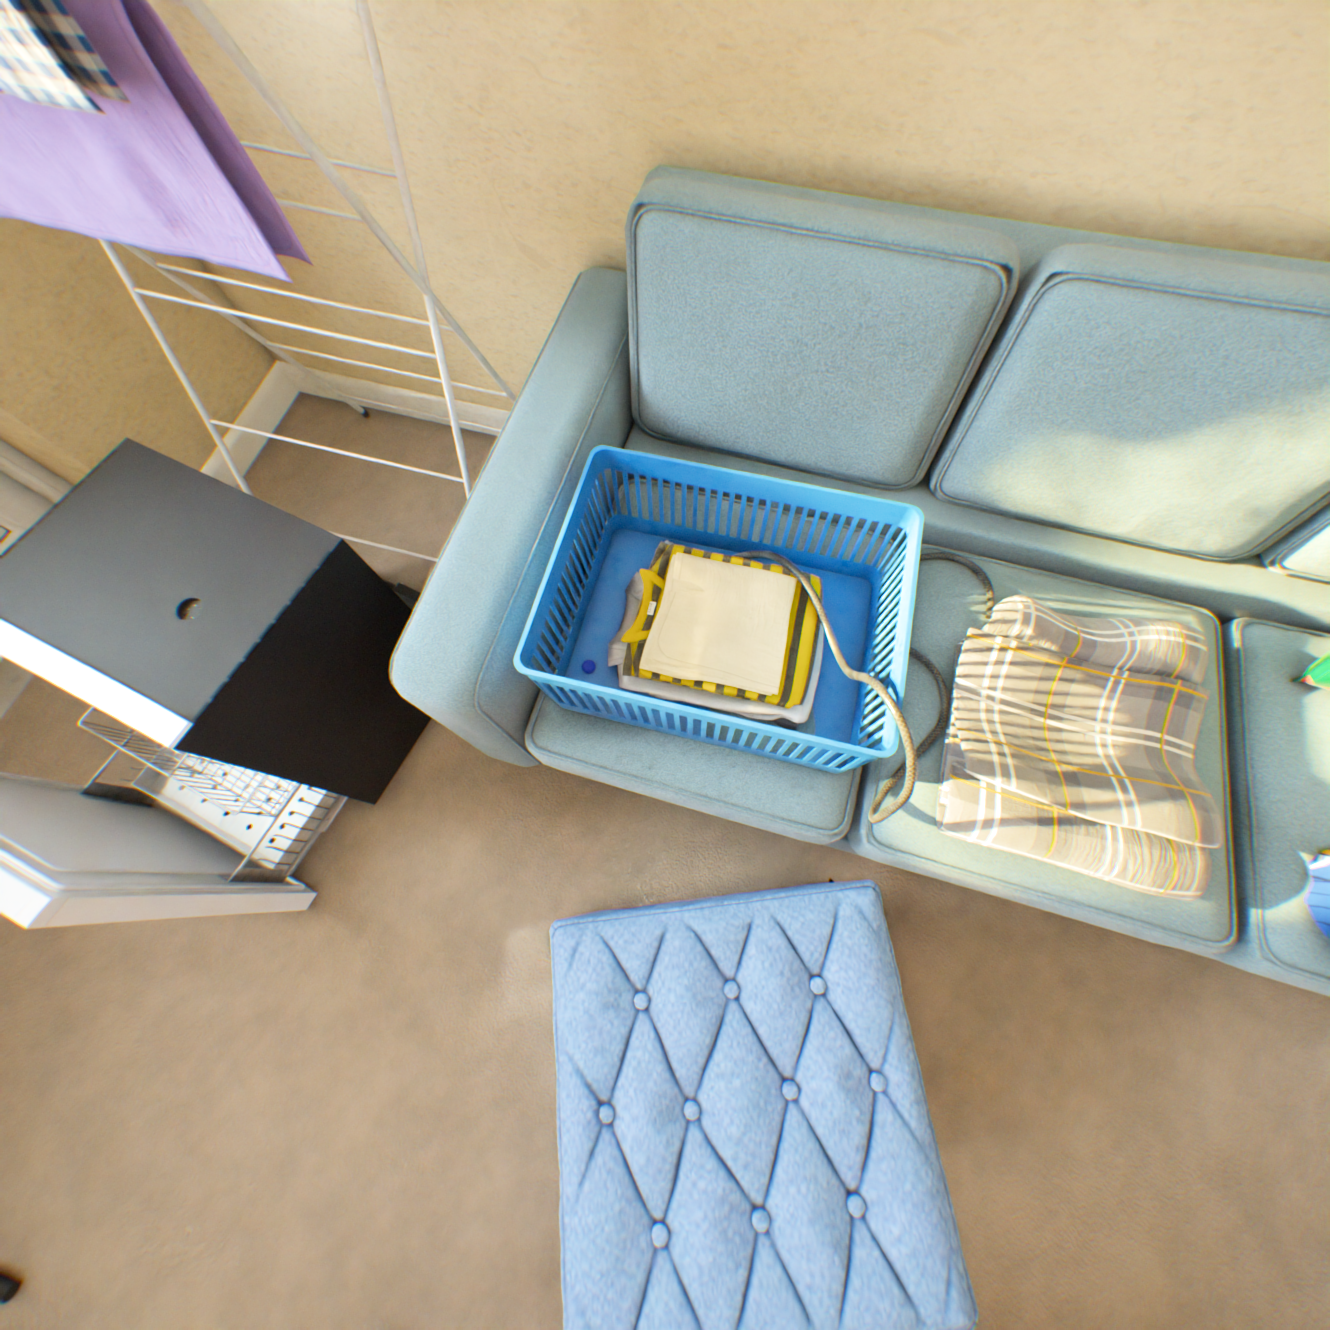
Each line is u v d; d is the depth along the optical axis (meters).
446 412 1.671
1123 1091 1.120
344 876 1.279
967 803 0.831
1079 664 0.888
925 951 1.208
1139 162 0.798
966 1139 1.096
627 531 1.069
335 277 1.358
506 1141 1.106
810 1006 0.839
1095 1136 1.096
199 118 0.680
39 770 1.375
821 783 0.909
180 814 1.294
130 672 0.845
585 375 0.992
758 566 0.953
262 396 1.666
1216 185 0.800
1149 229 0.859
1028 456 0.915
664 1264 0.744
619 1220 0.749
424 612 0.839
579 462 0.959
